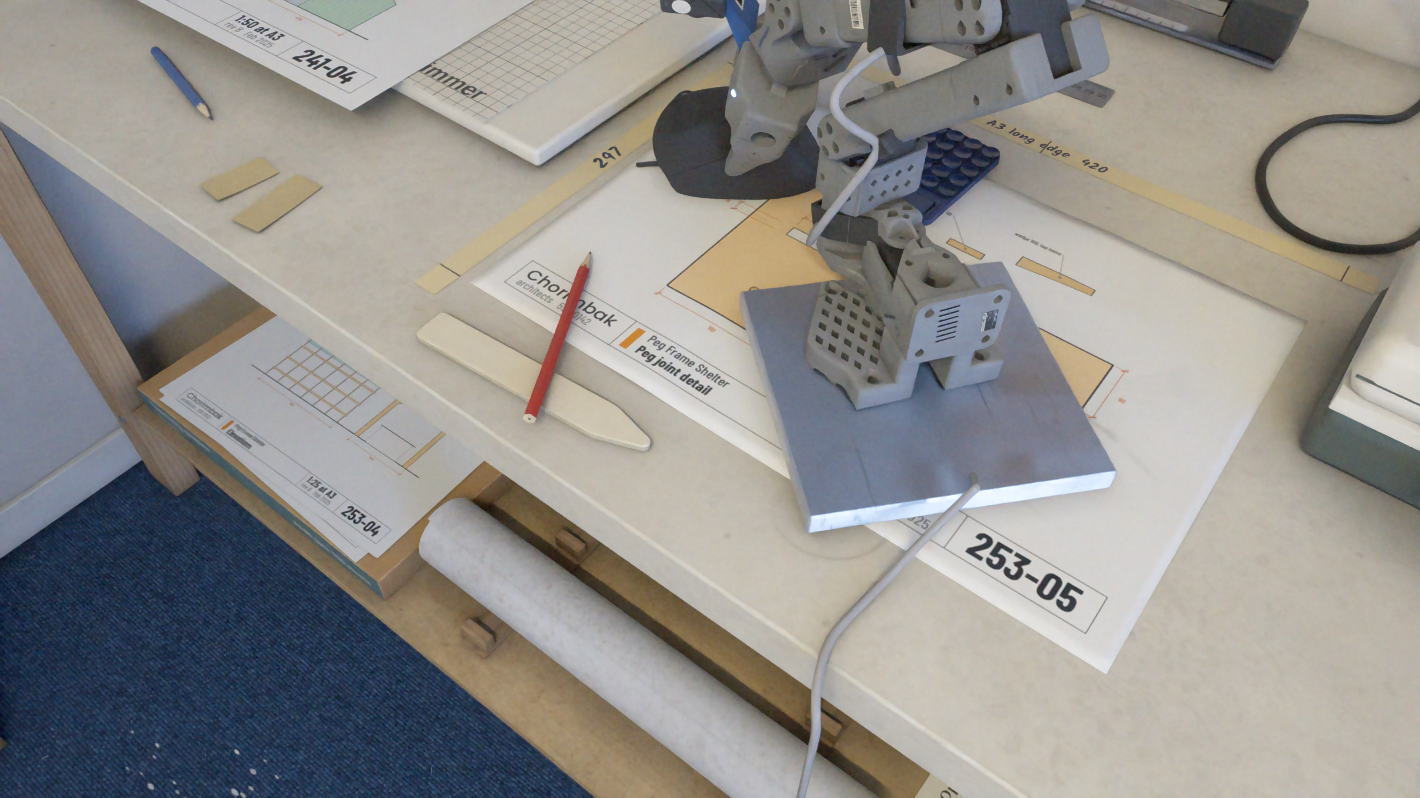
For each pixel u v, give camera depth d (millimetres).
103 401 1575
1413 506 563
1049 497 560
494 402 593
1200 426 595
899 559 522
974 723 478
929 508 544
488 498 1375
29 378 1460
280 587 1531
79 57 803
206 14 808
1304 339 642
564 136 728
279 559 1562
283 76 794
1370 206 727
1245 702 488
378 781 1354
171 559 1557
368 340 621
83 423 1565
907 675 492
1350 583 531
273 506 1362
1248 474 574
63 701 1412
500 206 703
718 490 558
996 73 431
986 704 484
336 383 1460
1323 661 503
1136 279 672
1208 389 613
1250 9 816
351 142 744
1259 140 774
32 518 1559
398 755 1376
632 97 769
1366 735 479
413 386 607
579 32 806
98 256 1455
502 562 1220
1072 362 624
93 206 1414
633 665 1144
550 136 723
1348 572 535
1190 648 505
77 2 854
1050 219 709
